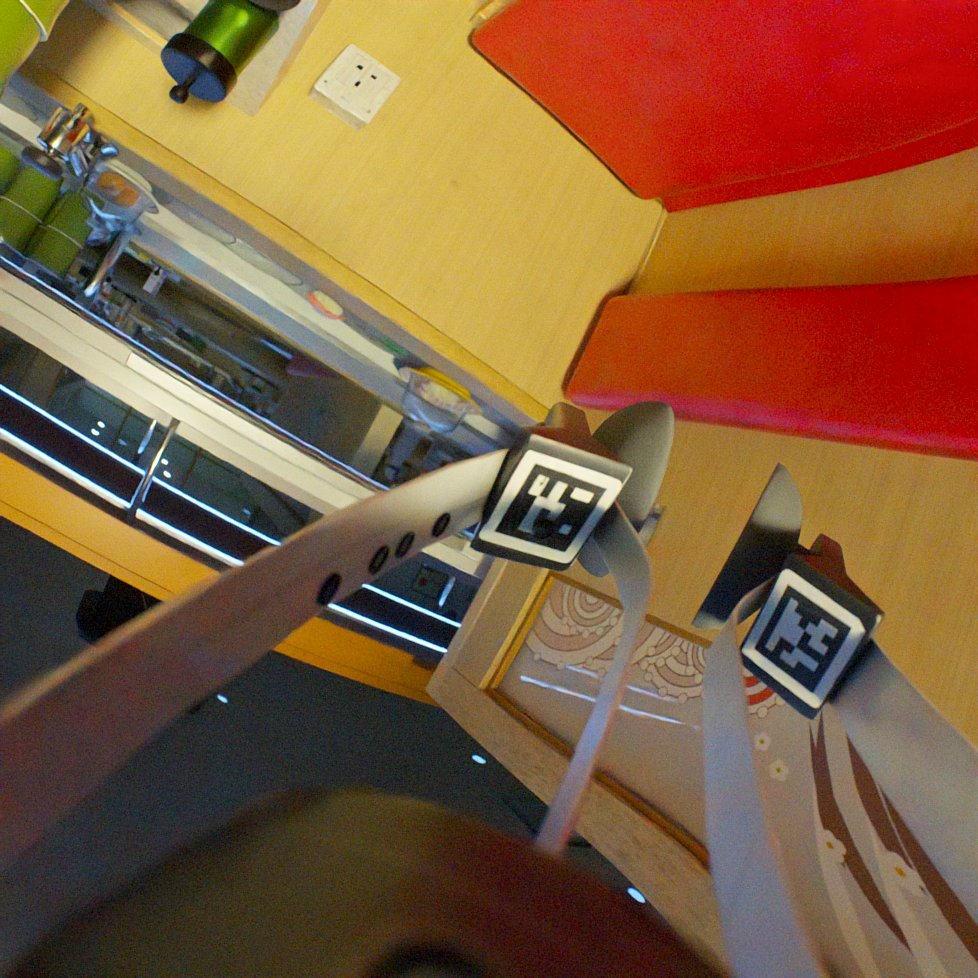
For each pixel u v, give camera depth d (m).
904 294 0.473
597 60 0.667
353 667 0.910
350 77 0.669
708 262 0.823
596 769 0.579
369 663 0.922
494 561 0.893
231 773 2.853
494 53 0.745
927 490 0.432
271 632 0.052
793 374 0.552
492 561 0.947
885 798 0.379
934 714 0.062
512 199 0.833
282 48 0.489
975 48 0.447
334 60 0.691
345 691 5.349
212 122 0.634
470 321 0.821
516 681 0.768
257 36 0.434
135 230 0.895
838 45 0.480
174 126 0.613
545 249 0.866
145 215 0.839
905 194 0.575
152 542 0.755
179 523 1.202
